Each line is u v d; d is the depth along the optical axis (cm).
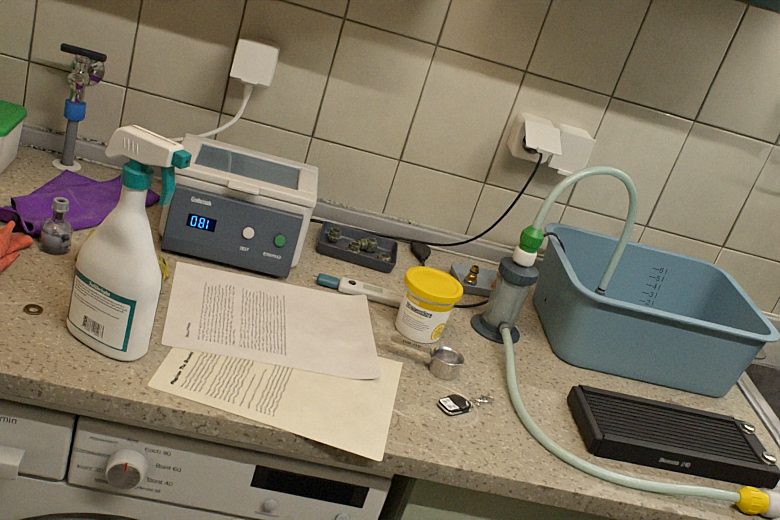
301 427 104.1
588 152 149.8
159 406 100.3
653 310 130.8
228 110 148.5
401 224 157.7
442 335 133.2
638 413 124.6
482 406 119.5
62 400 99.3
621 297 156.7
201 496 109.2
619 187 158.2
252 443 103.3
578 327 133.2
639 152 155.4
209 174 127.7
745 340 134.9
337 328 125.9
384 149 152.9
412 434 109.4
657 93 150.8
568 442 118.0
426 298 125.1
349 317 129.5
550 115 151.6
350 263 145.1
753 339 134.8
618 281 155.5
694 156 156.3
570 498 109.3
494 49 146.1
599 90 150.1
